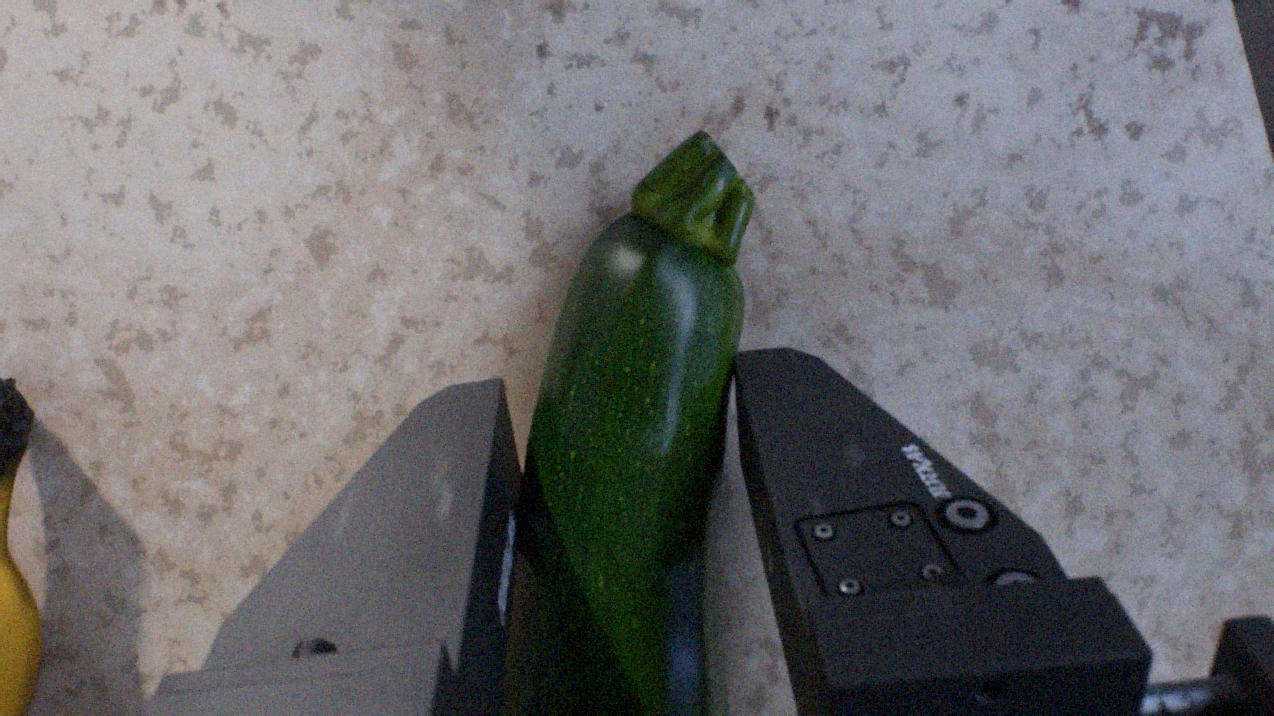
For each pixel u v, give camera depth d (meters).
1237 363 0.200
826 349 0.200
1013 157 0.197
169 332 0.200
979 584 0.121
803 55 0.196
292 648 0.124
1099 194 0.198
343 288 0.199
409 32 0.196
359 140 0.197
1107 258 0.199
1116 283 0.199
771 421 0.156
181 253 0.199
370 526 0.145
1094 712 0.104
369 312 0.199
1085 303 0.199
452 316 0.199
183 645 0.203
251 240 0.199
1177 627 0.203
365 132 0.197
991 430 0.200
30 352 0.200
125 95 0.197
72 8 0.196
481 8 0.196
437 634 0.123
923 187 0.198
